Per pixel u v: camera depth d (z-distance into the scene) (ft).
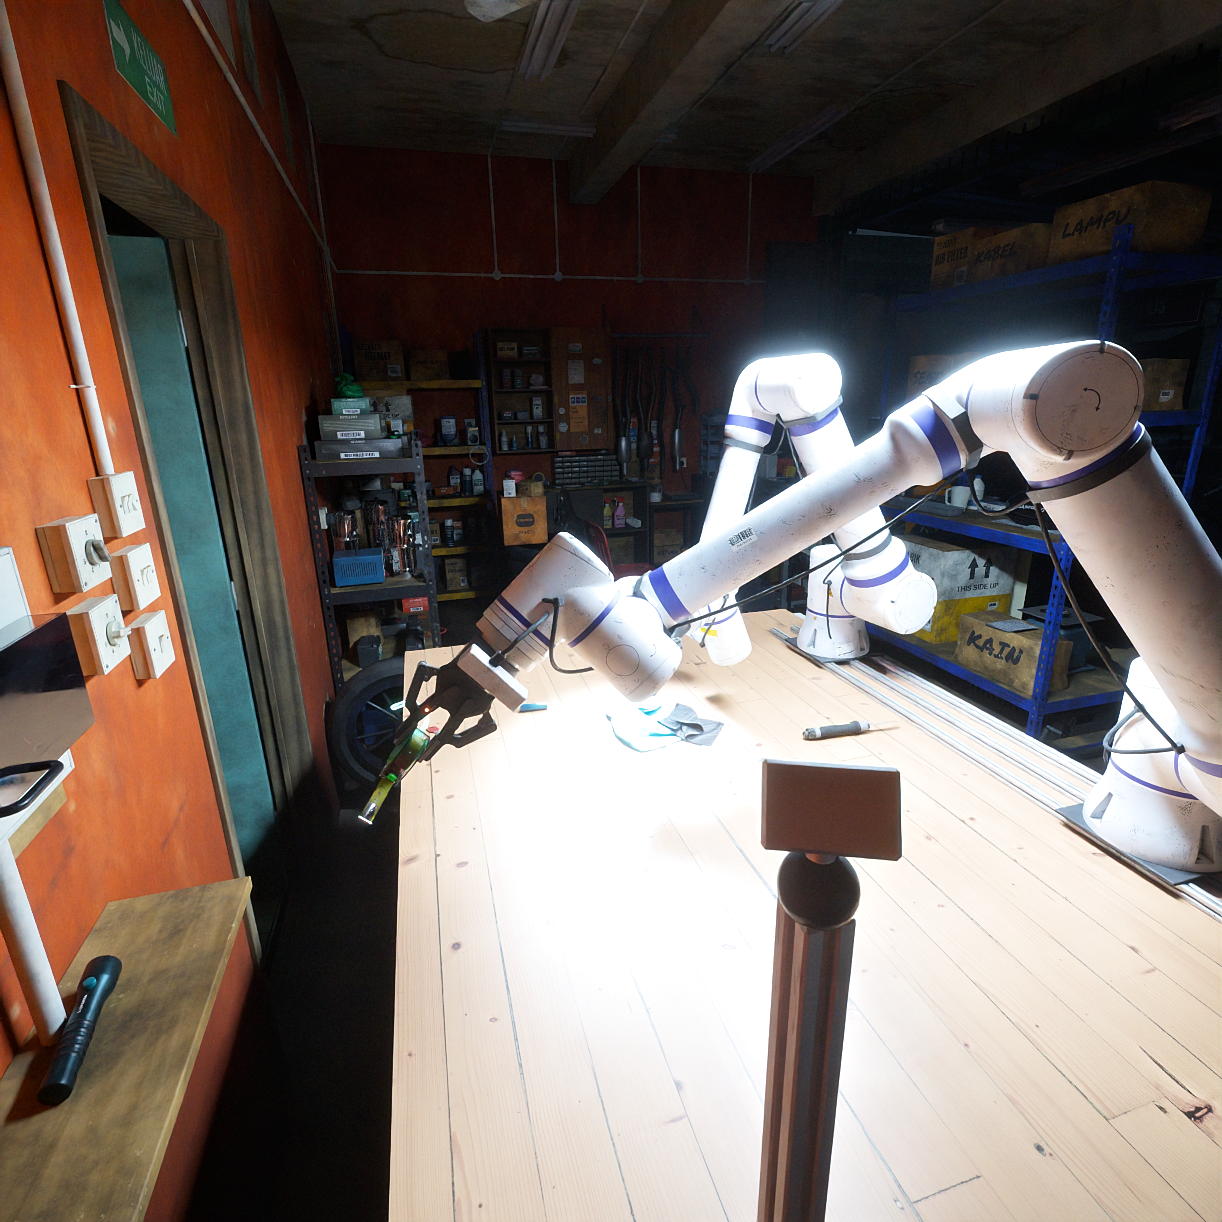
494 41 11.528
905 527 18.964
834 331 20.523
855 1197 2.075
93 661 2.796
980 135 13.661
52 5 3.206
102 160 3.887
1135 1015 2.654
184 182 5.003
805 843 0.678
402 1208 2.074
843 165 17.845
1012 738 4.733
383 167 16.262
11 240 2.658
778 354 19.777
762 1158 0.900
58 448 2.848
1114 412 2.250
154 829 3.382
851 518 3.029
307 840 7.553
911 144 15.472
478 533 18.706
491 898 3.362
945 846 3.668
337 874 7.807
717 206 18.629
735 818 3.954
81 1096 2.050
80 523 2.739
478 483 17.837
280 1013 6.033
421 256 17.005
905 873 3.469
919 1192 2.084
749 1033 2.617
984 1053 2.516
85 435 3.094
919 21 11.213
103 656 2.814
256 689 6.945
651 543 19.476
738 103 14.193
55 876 2.512
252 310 6.849
